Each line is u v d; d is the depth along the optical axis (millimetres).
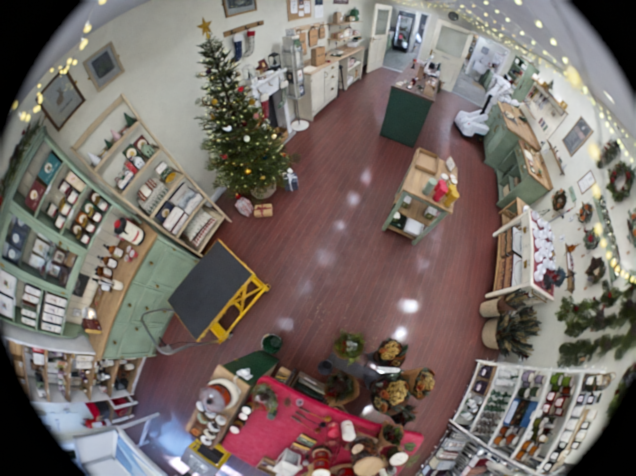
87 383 599
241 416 827
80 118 473
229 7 899
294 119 3094
